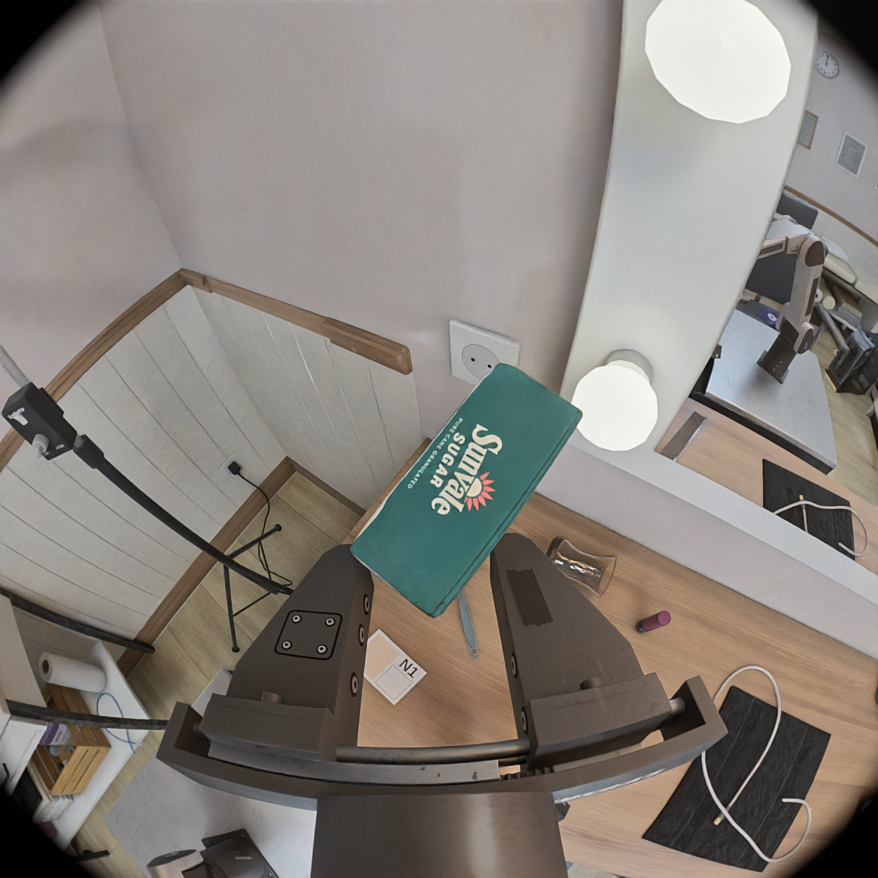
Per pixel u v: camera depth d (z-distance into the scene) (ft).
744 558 1.253
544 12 0.436
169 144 1.376
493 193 0.889
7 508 1.579
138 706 2.218
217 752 0.202
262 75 0.849
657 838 0.752
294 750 0.203
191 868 0.470
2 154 0.697
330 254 1.439
